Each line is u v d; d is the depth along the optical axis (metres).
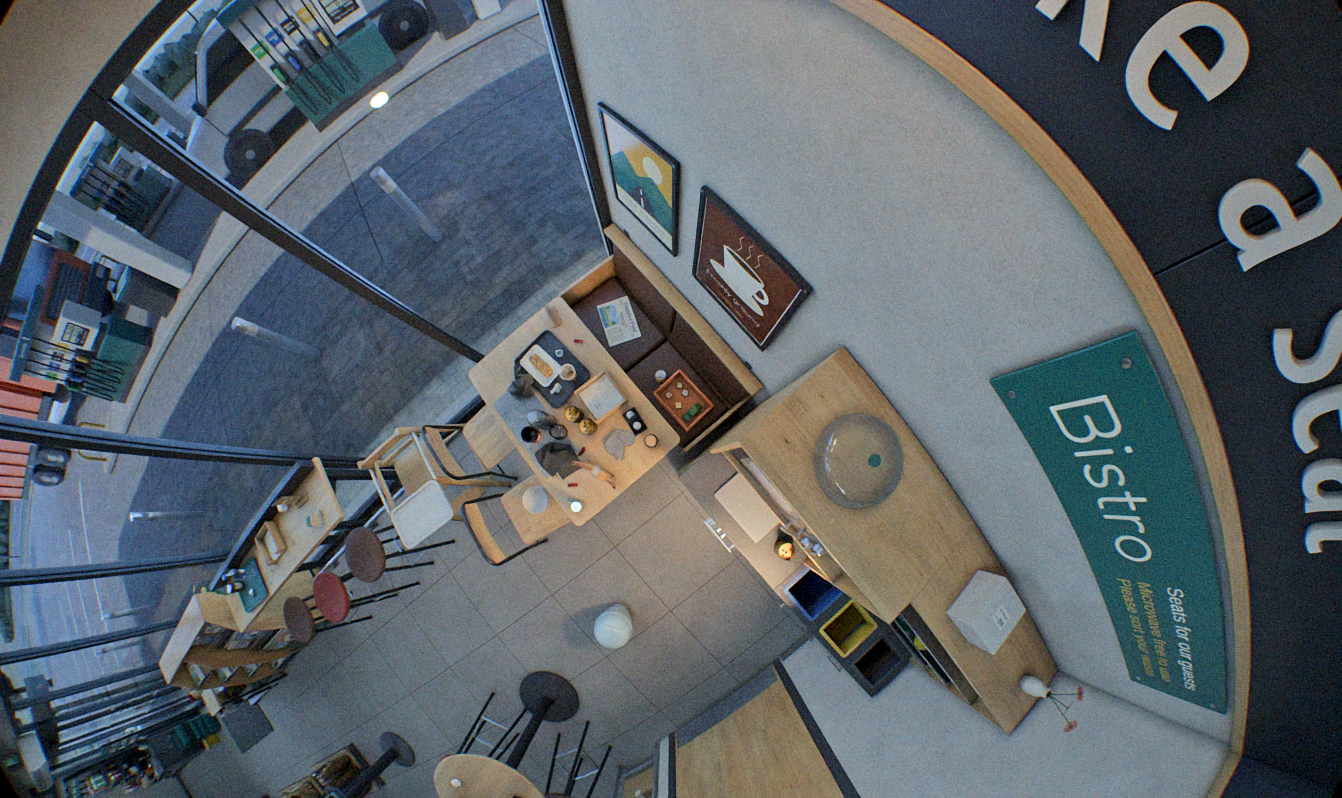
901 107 0.382
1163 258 0.187
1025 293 0.403
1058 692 0.672
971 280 0.482
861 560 0.832
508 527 2.388
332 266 0.900
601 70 0.874
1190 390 0.203
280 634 1.697
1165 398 0.244
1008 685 0.734
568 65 0.930
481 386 1.823
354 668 2.086
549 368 1.808
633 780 1.858
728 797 1.274
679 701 2.159
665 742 2.027
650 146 0.981
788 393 1.003
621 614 2.051
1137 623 0.369
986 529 0.816
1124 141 0.164
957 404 0.684
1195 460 0.224
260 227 0.605
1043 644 0.756
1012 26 0.183
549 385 1.823
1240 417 0.143
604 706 2.141
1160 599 0.306
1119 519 0.376
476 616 2.252
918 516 0.852
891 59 0.336
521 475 2.459
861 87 0.406
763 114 0.600
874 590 0.816
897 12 0.268
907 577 0.821
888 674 1.368
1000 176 0.332
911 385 0.793
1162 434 0.262
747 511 1.523
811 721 1.474
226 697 1.335
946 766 0.773
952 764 0.763
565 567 2.344
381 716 2.006
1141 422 0.291
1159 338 0.226
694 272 1.414
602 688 2.171
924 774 0.806
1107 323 0.301
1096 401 0.355
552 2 0.697
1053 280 0.350
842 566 0.830
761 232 0.906
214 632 1.220
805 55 0.430
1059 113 0.208
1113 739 0.383
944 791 0.687
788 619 2.284
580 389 1.764
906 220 0.521
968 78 0.265
